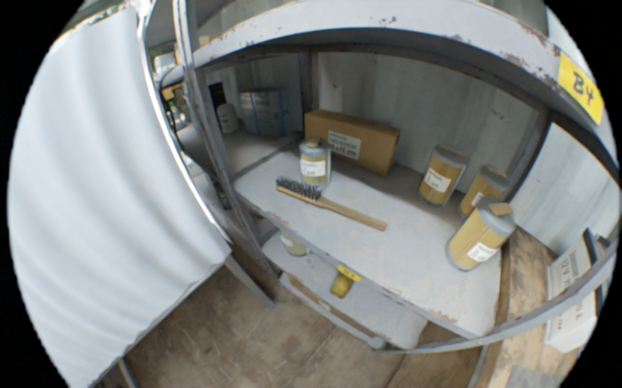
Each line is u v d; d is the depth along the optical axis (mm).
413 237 348
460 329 202
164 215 278
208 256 418
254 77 760
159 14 271
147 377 462
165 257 306
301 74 536
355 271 309
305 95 606
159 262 298
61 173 72
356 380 659
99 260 165
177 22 175
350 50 405
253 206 454
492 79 215
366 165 521
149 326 311
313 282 648
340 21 90
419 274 287
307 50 465
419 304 247
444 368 504
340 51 424
